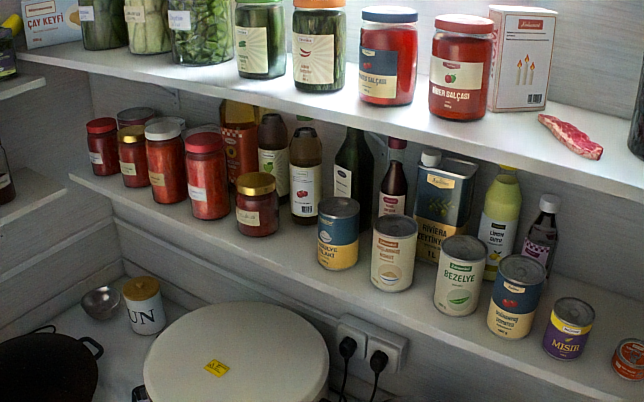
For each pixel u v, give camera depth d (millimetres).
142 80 984
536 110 761
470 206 912
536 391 1053
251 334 1234
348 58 1006
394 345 1195
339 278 924
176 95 1335
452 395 1202
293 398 1070
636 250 815
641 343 709
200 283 1635
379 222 880
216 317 1291
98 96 1565
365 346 1238
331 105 773
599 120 734
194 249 1577
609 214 823
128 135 1174
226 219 1105
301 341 1219
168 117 1327
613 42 712
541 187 881
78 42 1297
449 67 677
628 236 815
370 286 903
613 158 610
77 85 1534
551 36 707
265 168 1104
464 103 692
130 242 1801
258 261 994
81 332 1612
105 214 1765
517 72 724
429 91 724
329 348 1394
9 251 1483
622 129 704
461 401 1193
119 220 1759
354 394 1392
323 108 764
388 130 715
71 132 1565
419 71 931
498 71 718
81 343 1429
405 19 702
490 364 1099
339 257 931
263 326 1260
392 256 853
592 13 714
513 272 750
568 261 902
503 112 752
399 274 870
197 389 1084
